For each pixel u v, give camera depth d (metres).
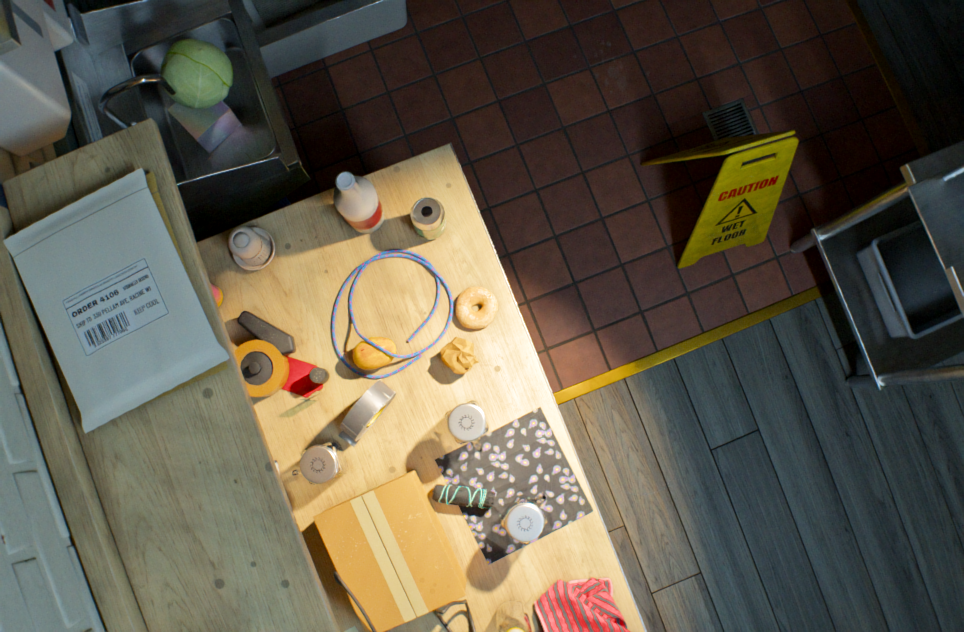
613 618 1.649
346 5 2.491
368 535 1.563
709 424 2.602
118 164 1.139
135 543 1.083
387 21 2.651
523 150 2.699
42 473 1.057
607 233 2.670
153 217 1.105
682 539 2.564
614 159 2.696
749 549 2.563
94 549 1.048
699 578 2.550
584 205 2.679
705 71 2.726
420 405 1.718
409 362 1.721
